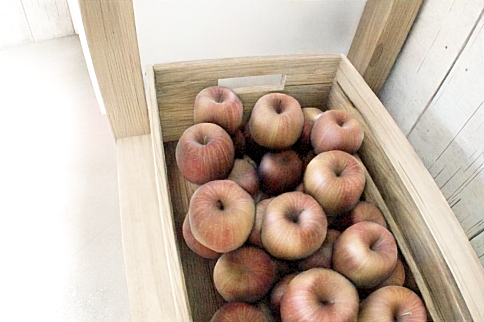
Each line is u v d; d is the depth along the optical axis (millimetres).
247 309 329
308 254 332
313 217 327
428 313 360
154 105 378
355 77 467
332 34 703
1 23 962
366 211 422
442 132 523
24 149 759
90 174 736
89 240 633
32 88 908
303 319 267
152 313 383
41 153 757
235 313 325
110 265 607
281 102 441
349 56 630
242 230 325
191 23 592
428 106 559
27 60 999
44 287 556
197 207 324
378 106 426
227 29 625
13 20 975
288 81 505
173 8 555
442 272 336
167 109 487
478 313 277
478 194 459
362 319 286
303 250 322
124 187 497
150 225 461
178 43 620
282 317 298
